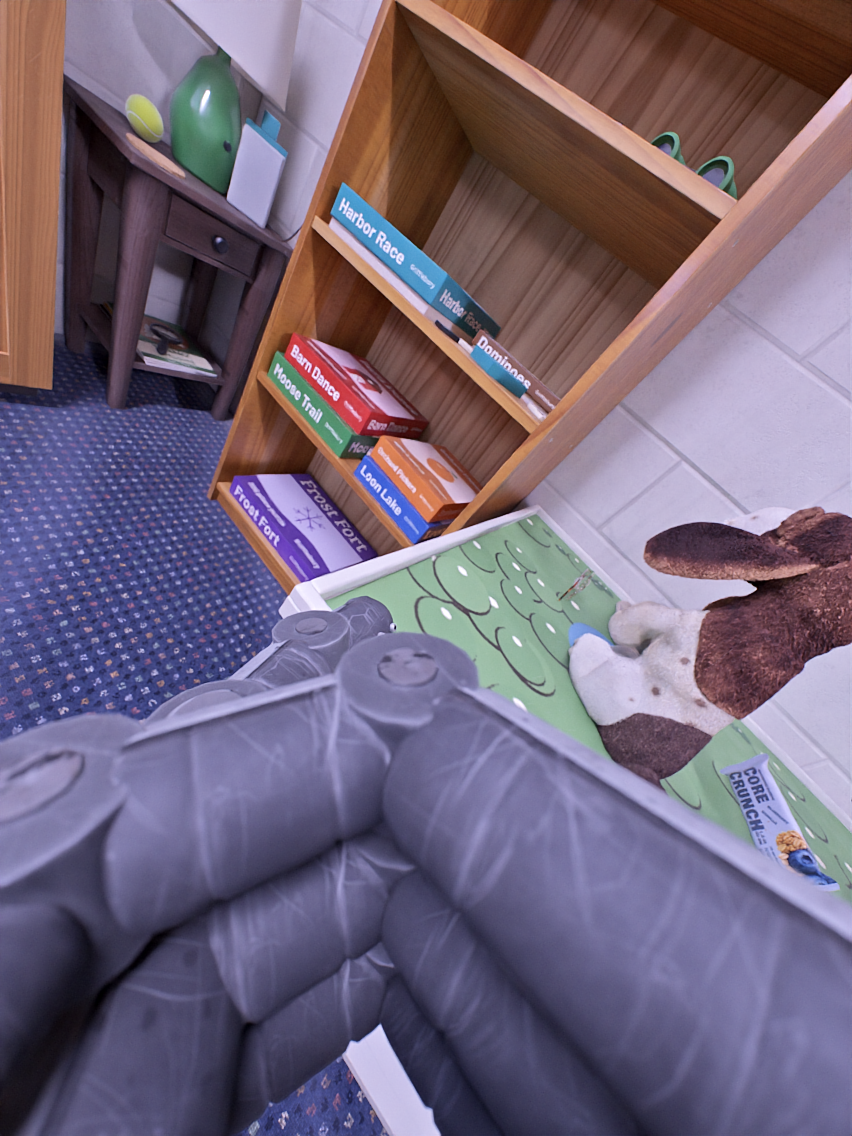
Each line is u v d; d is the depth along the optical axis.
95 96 0.789
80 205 0.860
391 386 0.912
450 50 0.499
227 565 0.896
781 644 0.291
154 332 1.076
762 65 0.524
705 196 0.387
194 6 0.663
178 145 0.817
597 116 0.418
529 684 0.364
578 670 0.408
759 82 0.529
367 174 0.642
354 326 0.875
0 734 0.498
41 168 0.614
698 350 0.643
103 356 1.131
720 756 0.533
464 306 0.635
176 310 1.229
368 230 0.599
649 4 0.568
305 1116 0.441
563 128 0.457
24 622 0.592
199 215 0.826
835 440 0.582
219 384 1.172
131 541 0.791
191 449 1.091
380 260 0.604
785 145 0.530
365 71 0.536
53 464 0.801
